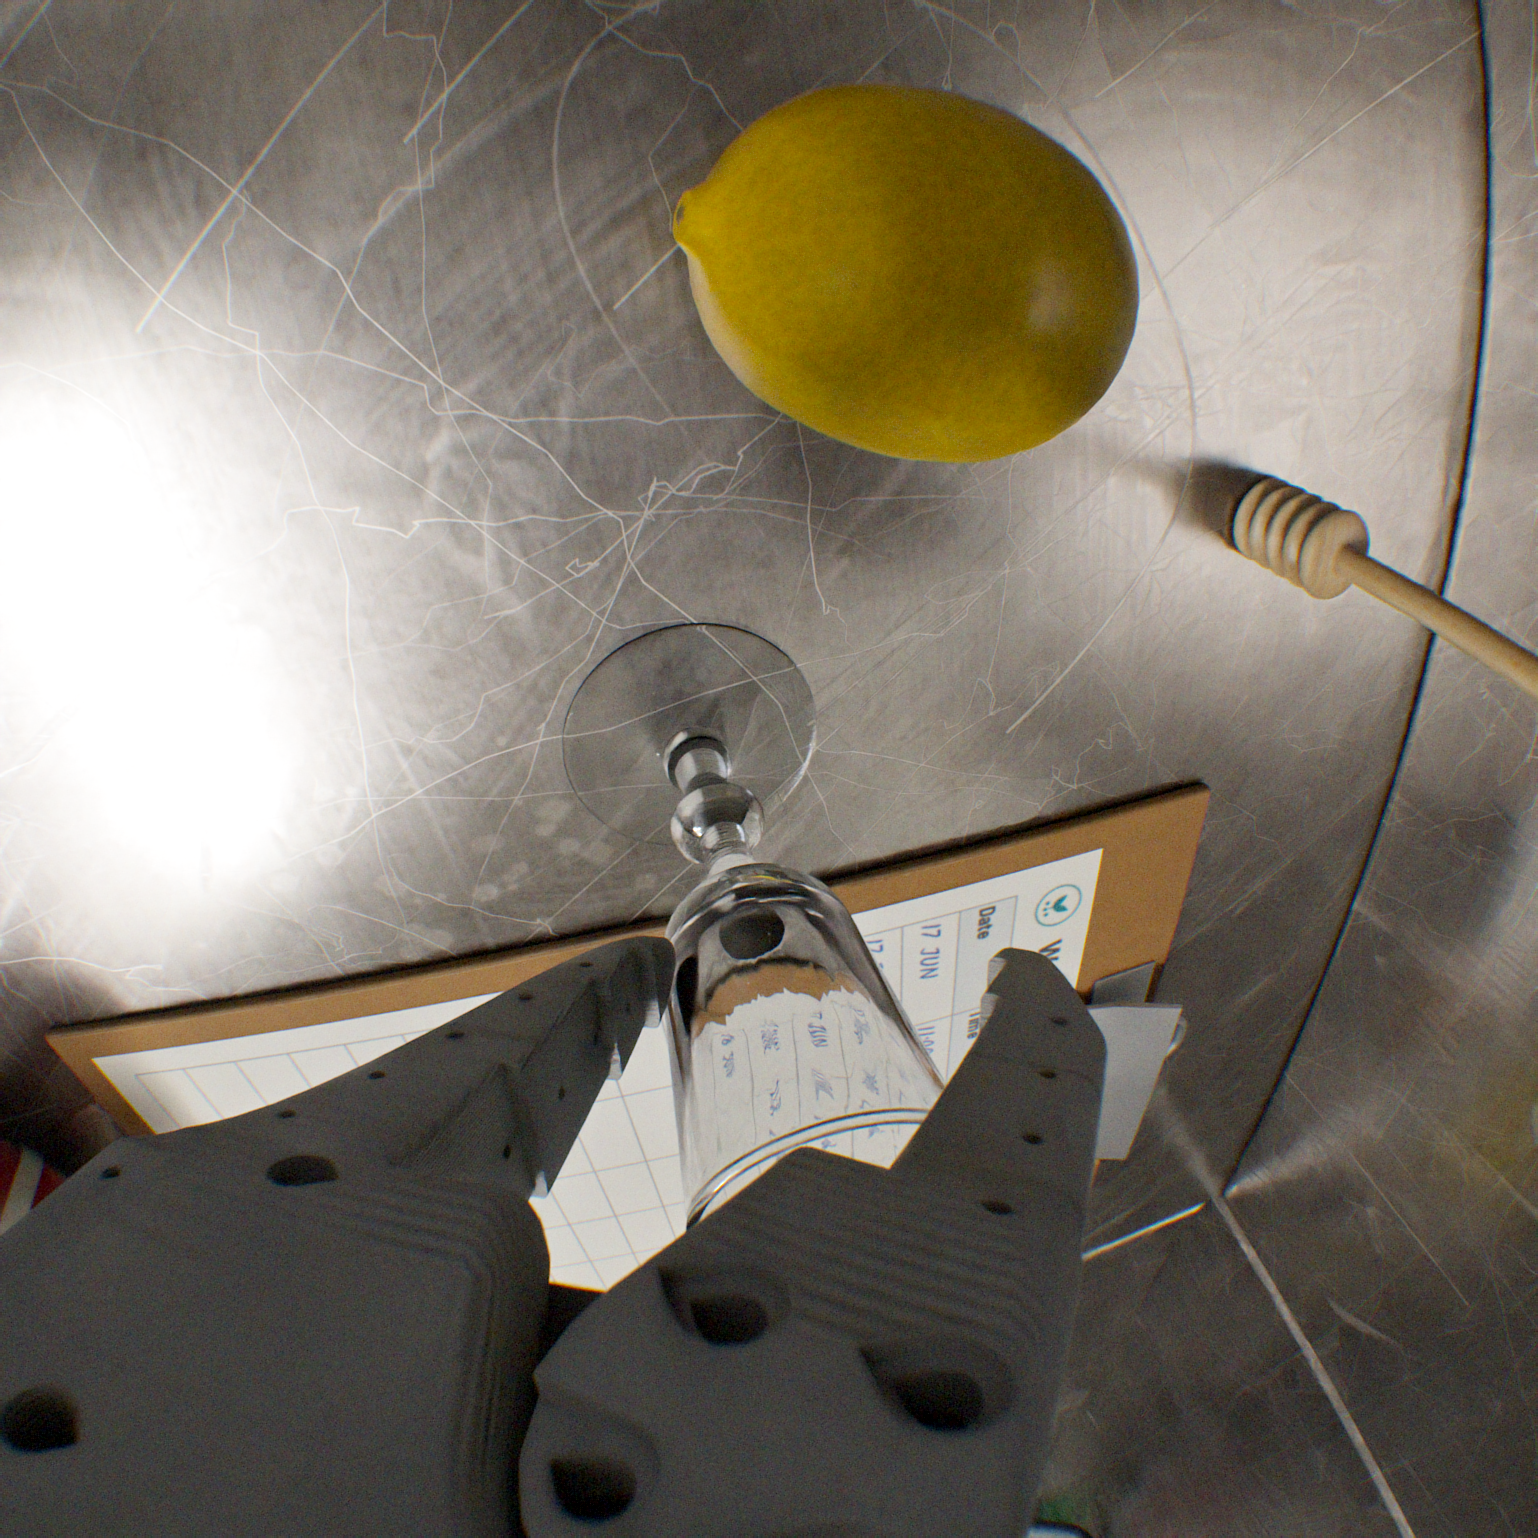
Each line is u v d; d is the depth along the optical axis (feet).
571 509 0.497
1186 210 0.458
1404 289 0.504
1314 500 0.534
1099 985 0.817
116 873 0.560
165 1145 0.181
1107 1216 1.203
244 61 0.331
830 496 0.523
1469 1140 0.702
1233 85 0.415
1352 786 0.776
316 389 0.431
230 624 0.488
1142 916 0.780
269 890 0.593
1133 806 0.704
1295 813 0.775
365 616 0.505
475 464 0.472
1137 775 0.698
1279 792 0.753
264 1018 0.640
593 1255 0.919
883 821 0.666
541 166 0.395
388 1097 0.234
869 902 0.691
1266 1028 0.994
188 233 0.371
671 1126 0.802
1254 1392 1.190
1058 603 0.594
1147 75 0.409
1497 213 0.458
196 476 0.439
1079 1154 0.198
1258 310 0.500
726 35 0.373
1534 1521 0.496
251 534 0.464
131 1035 0.626
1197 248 0.472
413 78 0.357
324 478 0.457
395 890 0.614
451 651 0.528
